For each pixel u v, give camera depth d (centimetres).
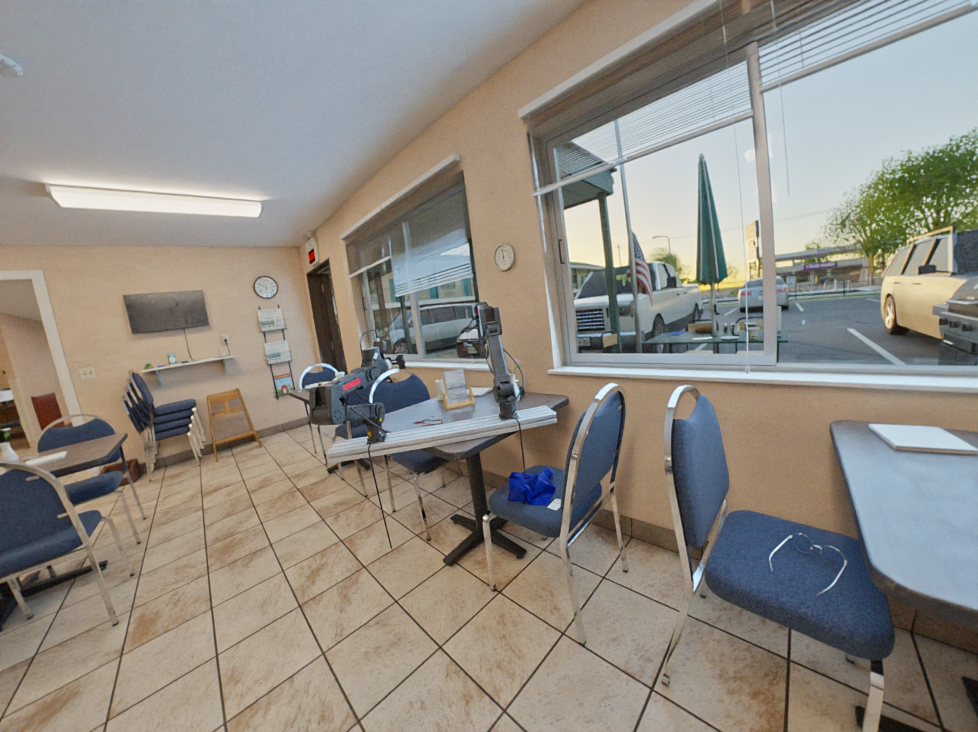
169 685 101.1
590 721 82.8
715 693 83.8
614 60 114.6
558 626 115.0
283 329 423.7
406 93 167.9
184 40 110.7
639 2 108.2
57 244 265.8
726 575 75.7
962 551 40.8
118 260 300.9
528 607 125.6
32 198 188.4
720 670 89.6
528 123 149.0
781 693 80.1
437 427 128.0
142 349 317.6
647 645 102.0
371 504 220.9
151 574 160.6
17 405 477.2
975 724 63.6
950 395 75.3
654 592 122.8
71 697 96.8
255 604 137.6
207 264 358.6
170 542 189.9
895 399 83.7
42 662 110.0
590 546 155.8
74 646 117.1
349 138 202.5
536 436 191.1
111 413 299.5
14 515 108.9
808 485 102.7
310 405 94.5
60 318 271.6
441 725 86.3
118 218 243.7
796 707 76.1
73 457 151.6
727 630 101.4
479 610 127.1
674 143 109.3
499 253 182.5
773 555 78.0
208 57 120.7
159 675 104.8
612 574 135.9
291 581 151.5
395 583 146.3
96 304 290.0
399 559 163.0
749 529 89.0
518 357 189.3
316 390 96.9
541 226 164.2
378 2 111.7
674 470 79.1
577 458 94.8
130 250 307.5
